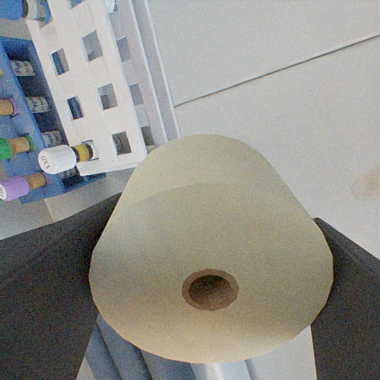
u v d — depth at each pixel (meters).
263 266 0.066
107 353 0.230
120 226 0.062
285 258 0.065
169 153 0.080
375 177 0.167
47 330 0.056
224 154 0.074
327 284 0.069
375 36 0.147
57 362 0.062
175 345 0.080
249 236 0.063
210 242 0.063
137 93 0.216
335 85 0.160
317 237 0.063
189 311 0.073
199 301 0.073
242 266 0.066
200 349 0.080
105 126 0.182
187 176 0.061
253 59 0.175
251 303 0.072
